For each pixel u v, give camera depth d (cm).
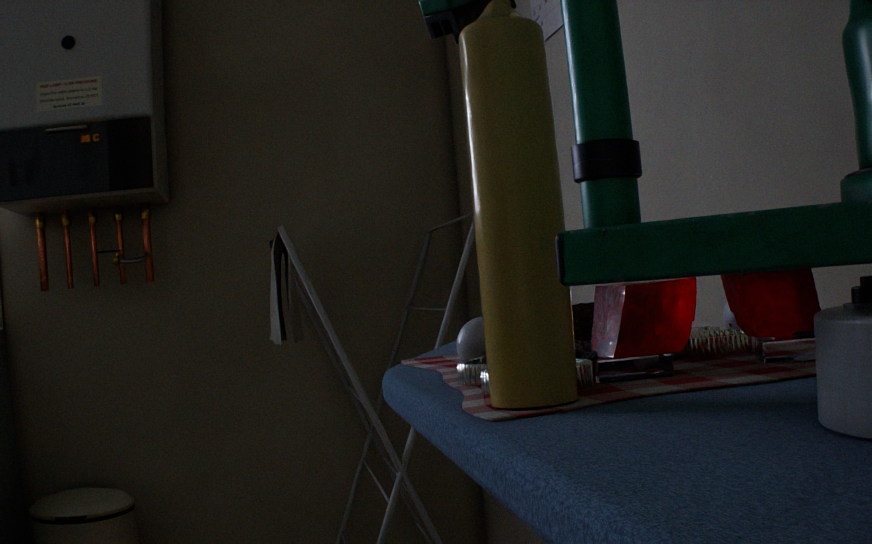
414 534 245.6
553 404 48.8
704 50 103.9
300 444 240.7
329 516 241.8
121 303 233.1
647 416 43.7
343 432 242.6
